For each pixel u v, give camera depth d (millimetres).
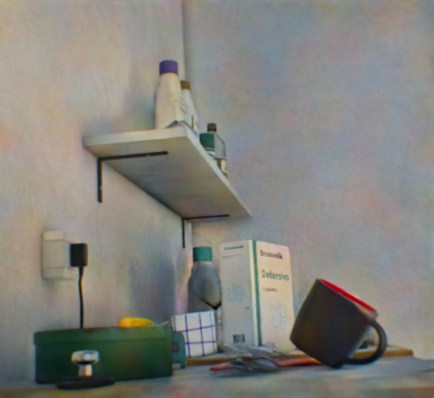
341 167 2402
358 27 2492
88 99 1482
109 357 786
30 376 1107
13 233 1090
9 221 1080
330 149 2422
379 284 2302
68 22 1402
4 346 1030
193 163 1593
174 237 2163
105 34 1639
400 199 2346
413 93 2408
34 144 1195
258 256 1513
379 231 2337
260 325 1475
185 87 1910
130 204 1729
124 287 1624
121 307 1589
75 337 789
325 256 2352
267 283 1528
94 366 782
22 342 1089
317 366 924
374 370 662
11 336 1054
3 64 1105
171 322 1342
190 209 2137
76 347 789
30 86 1198
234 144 2486
